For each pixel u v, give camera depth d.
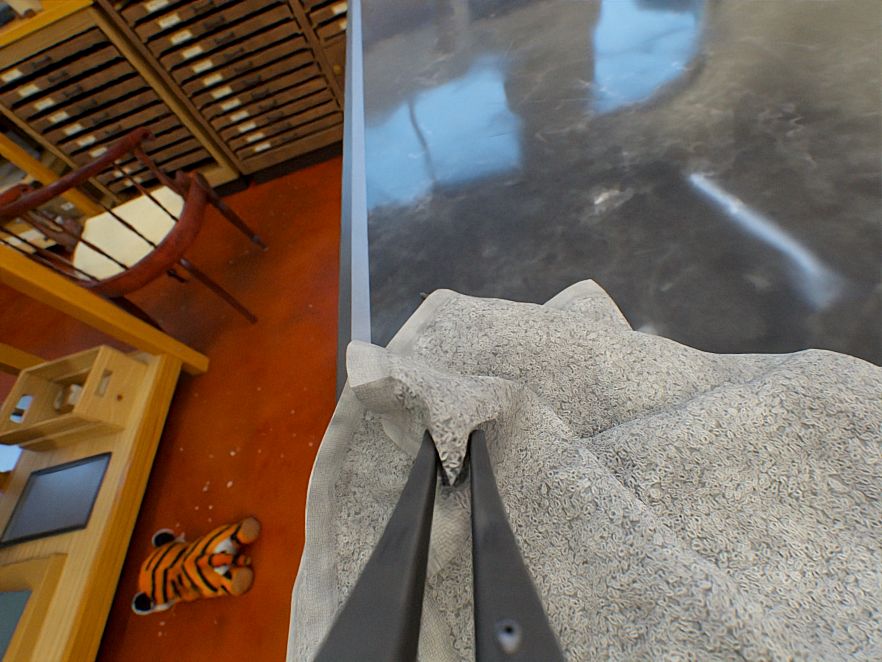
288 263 1.759
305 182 2.105
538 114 0.304
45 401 1.320
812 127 0.223
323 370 1.372
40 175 1.925
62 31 1.508
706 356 0.144
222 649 0.977
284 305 1.613
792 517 0.104
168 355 1.381
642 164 0.244
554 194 0.251
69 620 0.940
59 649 0.908
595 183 0.247
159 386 1.313
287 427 1.284
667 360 0.141
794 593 0.097
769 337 0.168
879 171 0.197
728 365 0.141
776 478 0.106
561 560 0.112
